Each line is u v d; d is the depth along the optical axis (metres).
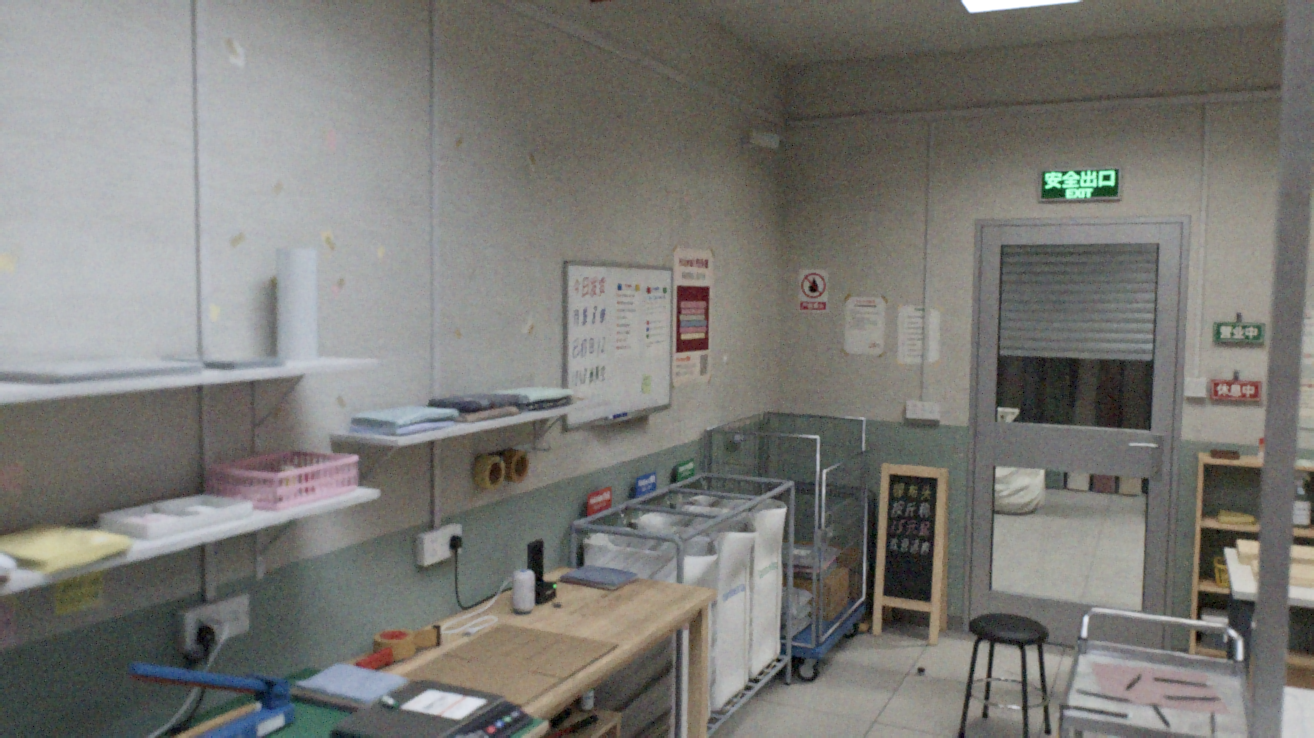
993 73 5.133
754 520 4.264
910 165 5.334
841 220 5.507
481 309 3.204
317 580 2.624
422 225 2.936
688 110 4.505
